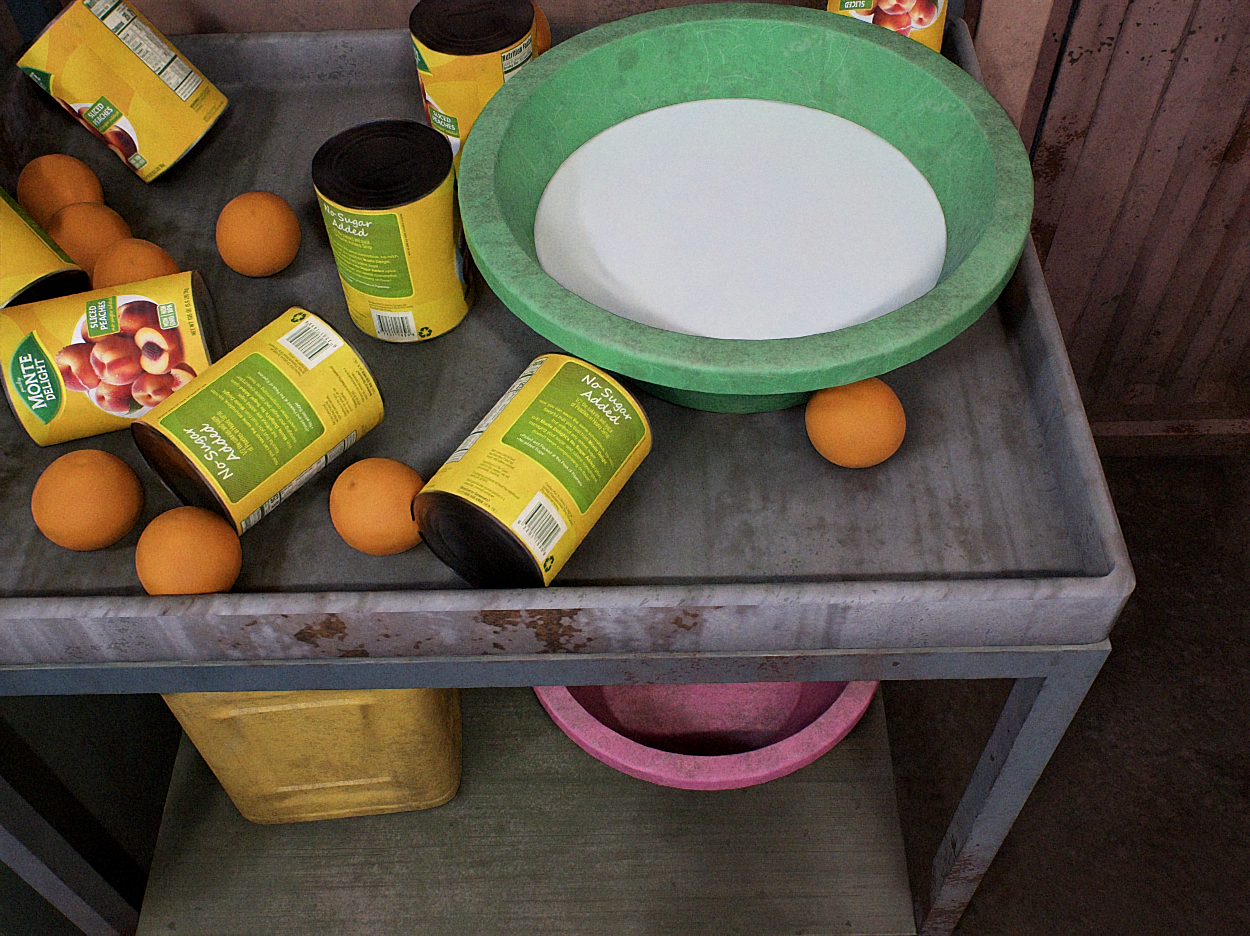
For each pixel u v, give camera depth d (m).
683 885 0.972
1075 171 1.107
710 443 0.673
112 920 0.923
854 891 0.966
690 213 0.695
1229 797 1.168
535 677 0.623
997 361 0.704
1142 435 1.369
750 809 1.009
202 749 0.901
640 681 0.627
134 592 0.625
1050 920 1.104
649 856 0.987
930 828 1.158
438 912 0.965
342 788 0.972
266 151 0.837
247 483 0.601
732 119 0.746
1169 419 1.378
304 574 0.628
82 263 0.726
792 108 0.751
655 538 0.636
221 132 0.851
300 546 0.639
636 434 0.613
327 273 0.763
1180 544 1.343
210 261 0.772
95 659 0.606
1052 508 0.640
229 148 0.840
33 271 0.671
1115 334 1.277
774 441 0.673
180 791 1.032
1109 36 0.978
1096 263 1.194
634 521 0.643
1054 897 1.116
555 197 0.707
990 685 1.246
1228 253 1.189
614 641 0.595
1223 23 1.004
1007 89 0.934
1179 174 1.117
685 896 0.967
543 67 0.709
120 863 1.067
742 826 1.000
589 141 0.736
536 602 0.571
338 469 0.669
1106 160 1.098
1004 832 0.786
